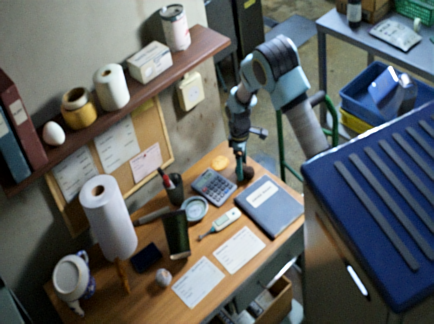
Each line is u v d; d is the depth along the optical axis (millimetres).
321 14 4019
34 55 1206
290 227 1486
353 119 2588
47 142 1192
